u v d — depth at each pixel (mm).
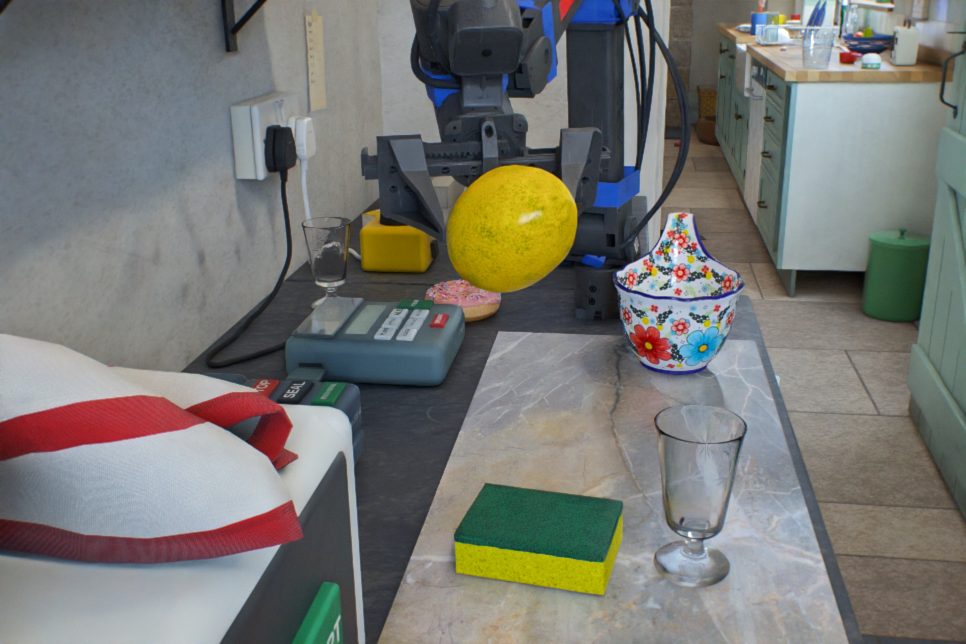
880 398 3151
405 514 746
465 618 619
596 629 606
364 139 1721
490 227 581
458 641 598
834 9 6129
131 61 914
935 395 2668
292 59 1343
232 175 1154
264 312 1198
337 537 220
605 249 1109
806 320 3859
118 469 161
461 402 939
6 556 174
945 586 2189
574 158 669
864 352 3529
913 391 2901
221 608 164
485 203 582
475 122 689
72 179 826
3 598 162
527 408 915
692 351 959
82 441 161
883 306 3827
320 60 1450
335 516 218
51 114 791
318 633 196
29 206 766
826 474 2684
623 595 639
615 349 1054
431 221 655
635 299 953
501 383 972
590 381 973
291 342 978
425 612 625
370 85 1738
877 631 2044
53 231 800
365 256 1343
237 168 1152
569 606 629
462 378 995
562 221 581
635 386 960
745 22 8481
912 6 4384
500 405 922
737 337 1094
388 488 784
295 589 192
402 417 909
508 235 578
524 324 1144
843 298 4109
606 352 1046
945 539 2369
